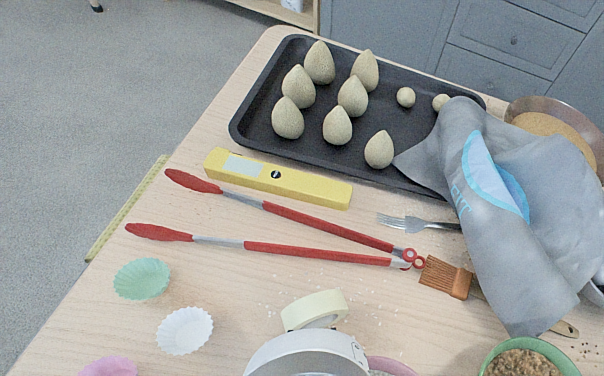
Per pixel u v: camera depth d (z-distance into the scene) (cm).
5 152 101.0
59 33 127.2
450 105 43.9
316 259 34.9
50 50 122.5
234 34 153.7
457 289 36.5
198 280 30.7
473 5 128.7
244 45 152.1
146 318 28.1
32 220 94.3
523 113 54.1
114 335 27.0
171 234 30.0
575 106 159.7
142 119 119.4
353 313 33.2
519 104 52.7
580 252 38.0
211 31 150.5
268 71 43.4
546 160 37.2
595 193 38.0
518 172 39.0
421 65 152.1
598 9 124.0
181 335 28.2
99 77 122.8
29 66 117.0
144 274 29.6
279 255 34.0
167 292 29.5
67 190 100.7
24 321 83.1
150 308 28.6
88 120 113.4
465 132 39.1
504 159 39.2
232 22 157.3
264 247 31.9
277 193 37.0
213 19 154.7
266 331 30.2
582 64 142.4
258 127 40.8
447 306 36.5
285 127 38.7
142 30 139.4
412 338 33.7
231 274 31.8
